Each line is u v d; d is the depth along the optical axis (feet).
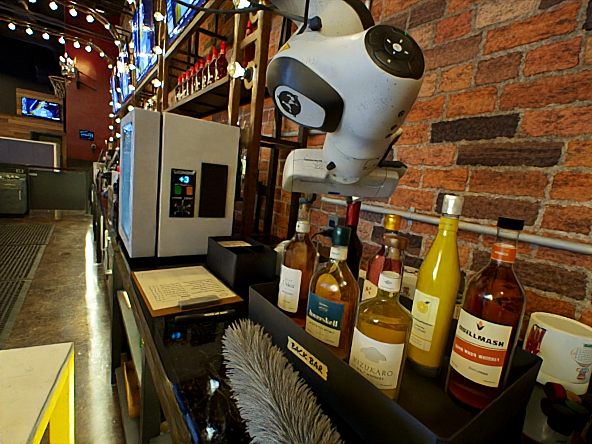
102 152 18.881
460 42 2.845
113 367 5.942
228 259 2.916
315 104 1.097
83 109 28.997
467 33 2.794
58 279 10.764
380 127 1.107
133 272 2.950
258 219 5.786
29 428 1.234
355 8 1.196
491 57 2.629
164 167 3.228
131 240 3.184
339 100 1.074
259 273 2.971
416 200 3.221
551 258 2.291
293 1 1.249
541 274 2.341
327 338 1.788
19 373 1.528
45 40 28.079
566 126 2.221
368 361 1.459
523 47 2.438
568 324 1.938
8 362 1.597
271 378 1.150
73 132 28.889
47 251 13.611
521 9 2.449
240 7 4.152
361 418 1.307
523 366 1.690
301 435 0.968
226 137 3.563
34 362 1.618
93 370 6.406
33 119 36.223
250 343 1.352
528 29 2.410
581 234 2.153
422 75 0.996
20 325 7.730
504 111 2.548
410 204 3.280
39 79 33.574
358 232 3.900
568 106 2.211
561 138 2.244
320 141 4.526
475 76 2.736
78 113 28.835
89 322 8.224
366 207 3.697
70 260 12.797
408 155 3.300
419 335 1.789
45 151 24.760
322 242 4.487
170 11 7.743
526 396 1.573
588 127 2.124
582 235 2.149
